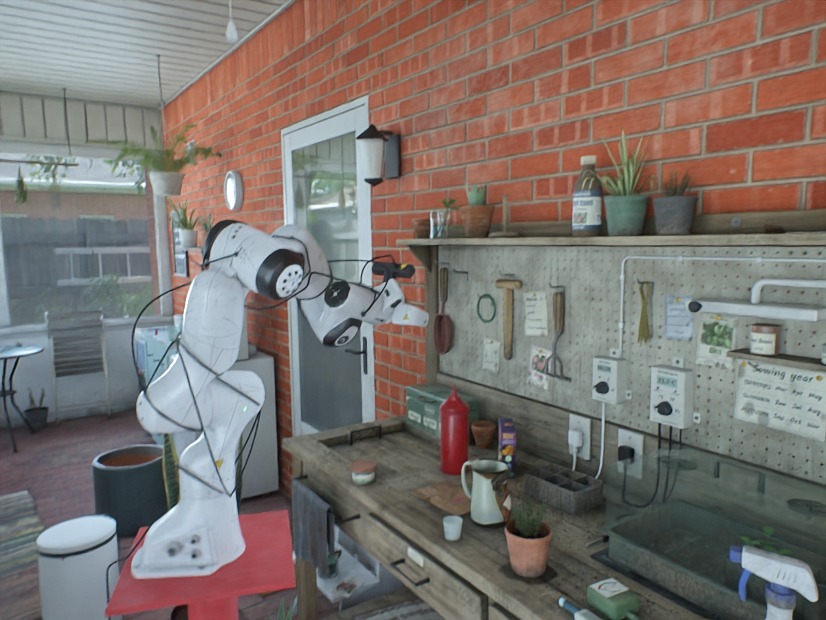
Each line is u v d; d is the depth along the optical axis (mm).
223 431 1296
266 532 1438
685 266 1407
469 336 2078
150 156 3925
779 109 1261
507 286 1851
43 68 4327
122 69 4336
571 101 1692
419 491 1588
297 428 3519
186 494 1290
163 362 4201
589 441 1655
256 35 3559
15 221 7133
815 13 1196
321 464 1794
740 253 1303
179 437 3747
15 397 5222
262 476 3679
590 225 1531
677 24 1424
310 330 3276
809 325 1205
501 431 1665
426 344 2276
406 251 2431
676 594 1128
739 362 1321
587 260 1637
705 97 1381
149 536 1290
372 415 2765
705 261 1367
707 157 1389
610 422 1621
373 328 2703
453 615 1301
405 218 2419
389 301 1587
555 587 1158
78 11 3258
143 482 3265
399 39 2359
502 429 1674
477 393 2048
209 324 1168
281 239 1265
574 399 1712
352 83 2691
